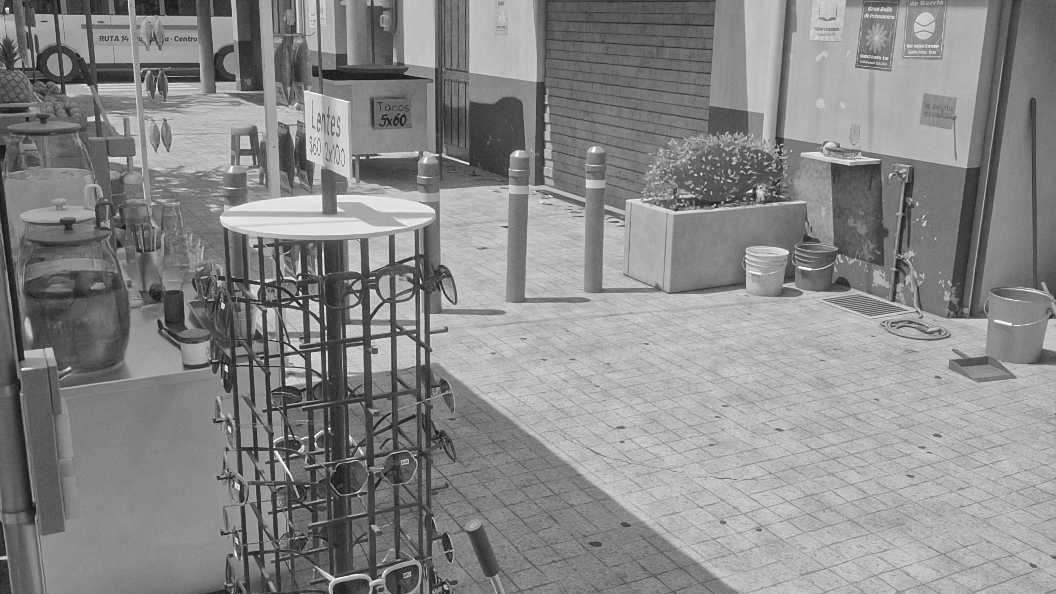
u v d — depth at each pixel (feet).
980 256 19.929
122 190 16.730
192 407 8.714
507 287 20.612
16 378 4.897
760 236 22.227
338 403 4.600
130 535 8.732
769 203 22.339
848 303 20.932
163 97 15.040
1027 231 20.529
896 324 19.422
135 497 8.672
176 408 8.651
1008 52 18.906
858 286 21.999
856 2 21.180
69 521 8.462
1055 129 20.169
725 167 21.837
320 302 4.464
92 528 8.566
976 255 19.702
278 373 9.002
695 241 21.425
